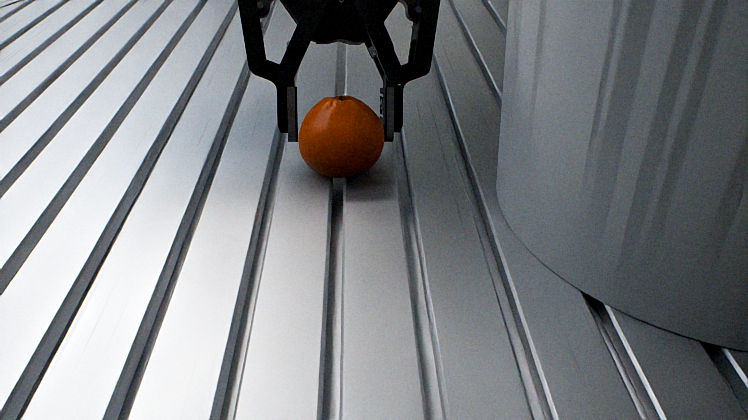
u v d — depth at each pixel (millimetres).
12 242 369
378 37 417
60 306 322
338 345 314
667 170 265
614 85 266
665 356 291
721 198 257
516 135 346
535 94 315
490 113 515
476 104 530
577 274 327
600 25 261
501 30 729
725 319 286
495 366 286
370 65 609
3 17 755
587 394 273
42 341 302
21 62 625
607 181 288
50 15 756
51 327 311
